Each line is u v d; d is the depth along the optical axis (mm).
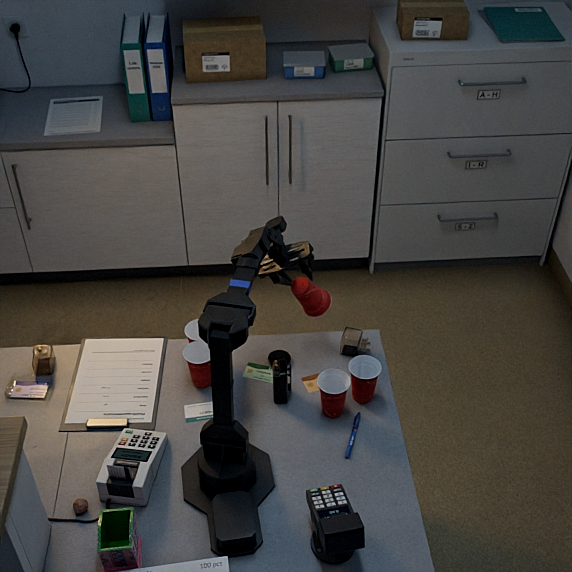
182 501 1737
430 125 3022
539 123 3049
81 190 3097
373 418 1915
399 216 3294
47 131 2992
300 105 2921
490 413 2875
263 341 2120
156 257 3337
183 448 1848
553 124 3056
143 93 2972
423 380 3000
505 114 3013
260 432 1883
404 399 2928
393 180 3175
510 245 3436
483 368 3047
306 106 2925
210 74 2931
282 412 1930
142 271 3457
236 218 3234
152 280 3461
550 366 3053
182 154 3022
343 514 1551
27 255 3286
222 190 3141
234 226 3259
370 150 3066
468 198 3257
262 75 2958
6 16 3085
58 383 2007
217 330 1541
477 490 2622
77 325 3243
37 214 3156
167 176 3081
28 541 1517
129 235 3253
